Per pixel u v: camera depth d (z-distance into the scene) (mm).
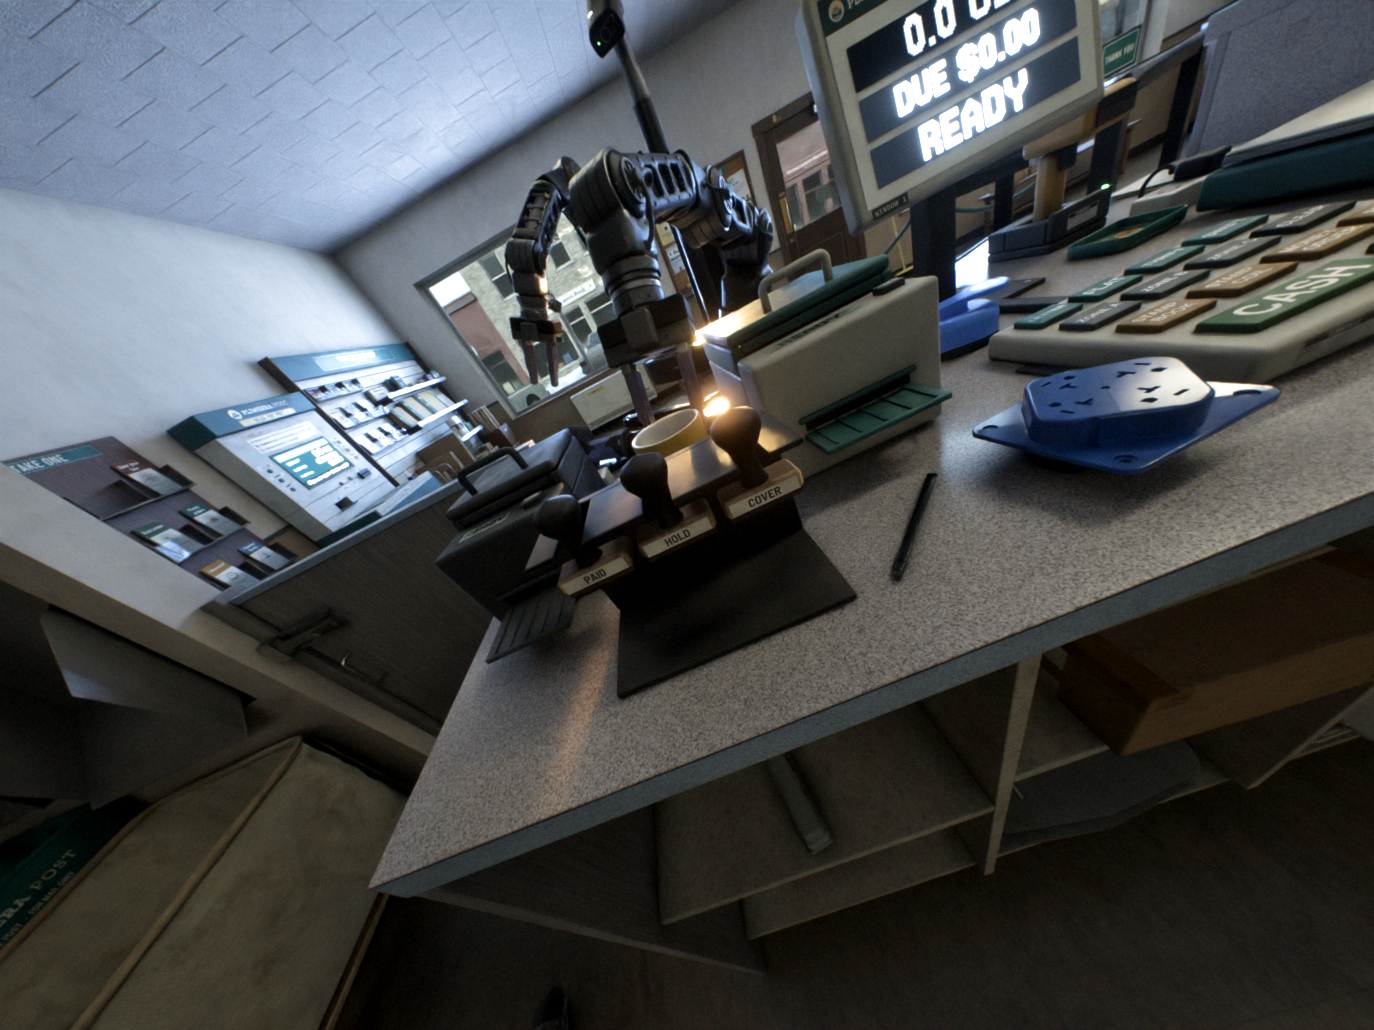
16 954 816
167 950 673
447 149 3270
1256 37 588
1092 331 328
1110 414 221
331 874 923
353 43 2062
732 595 295
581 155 3800
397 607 956
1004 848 611
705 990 719
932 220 542
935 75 430
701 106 3745
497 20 2372
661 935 460
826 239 4527
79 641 757
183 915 702
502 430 4748
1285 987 499
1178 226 486
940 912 671
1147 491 221
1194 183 507
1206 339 260
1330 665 297
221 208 2639
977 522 256
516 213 3959
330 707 1007
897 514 295
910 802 454
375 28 2048
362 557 866
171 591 826
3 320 1674
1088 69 435
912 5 410
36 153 1797
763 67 3667
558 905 342
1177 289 320
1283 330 236
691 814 546
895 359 330
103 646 781
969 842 614
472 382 4752
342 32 1983
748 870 469
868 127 443
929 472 318
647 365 1164
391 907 1117
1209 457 222
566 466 417
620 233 365
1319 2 532
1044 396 260
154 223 2430
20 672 923
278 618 919
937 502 287
